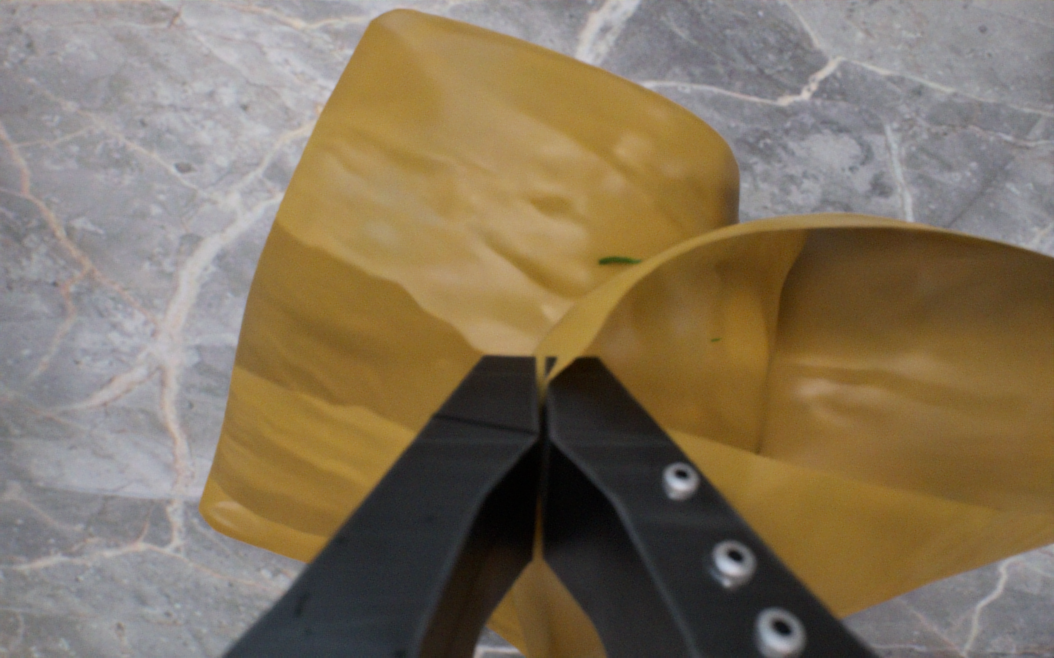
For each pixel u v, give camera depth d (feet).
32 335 0.524
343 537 0.204
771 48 0.533
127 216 0.519
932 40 0.540
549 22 0.523
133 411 0.533
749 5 0.530
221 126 0.517
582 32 0.525
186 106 0.514
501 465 0.237
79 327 0.525
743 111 0.537
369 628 0.175
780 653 0.168
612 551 0.230
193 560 0.547
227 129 0.517
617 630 0.235
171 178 0.519
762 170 0.542
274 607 0.180
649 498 0.224
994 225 0.556
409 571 0.193
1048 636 0.593
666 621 0.188
